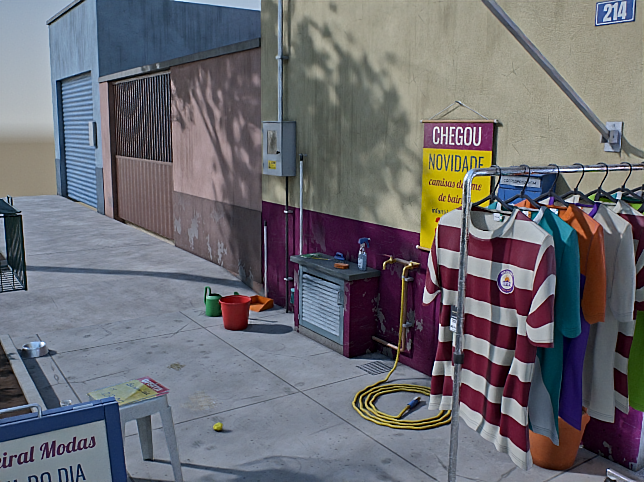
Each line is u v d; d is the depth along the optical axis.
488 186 3.551
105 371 4.176
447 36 3.732
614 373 2.059
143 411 2.675
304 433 3.354
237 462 3.053
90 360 4.370
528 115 3.303
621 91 2.859
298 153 5.254
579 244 1.863
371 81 4.368
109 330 5.024
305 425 3.445
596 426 3.124
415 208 4.111
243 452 3.149
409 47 4.016
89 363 4.314
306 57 5.022
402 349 4.268
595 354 1.972
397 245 4.297
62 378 4.047
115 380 4.029
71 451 1.625
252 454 3.130
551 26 3.134
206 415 3.554
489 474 2.955
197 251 7.274
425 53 3.900
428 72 3.894
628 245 1.859
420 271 4.125
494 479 2.912
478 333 1.903
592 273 1.824
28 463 1.570
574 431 2.916
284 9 5.233
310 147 5.093
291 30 5.172
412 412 3.612
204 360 4.399
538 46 3.210
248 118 5.950
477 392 1.932
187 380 4.046
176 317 5.390
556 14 3.103
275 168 5.315
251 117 5.898
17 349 4.563
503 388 1.846
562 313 1.763
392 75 4.178
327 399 3.781
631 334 2.001
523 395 1.750
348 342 4.444
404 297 4.202
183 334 4.948
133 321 5.265
